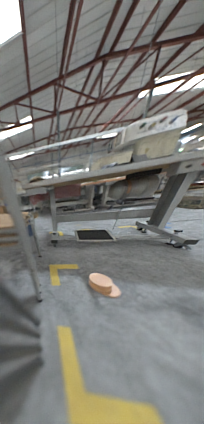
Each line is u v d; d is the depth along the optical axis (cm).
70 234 125.3
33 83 352.9
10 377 13.6
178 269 57.8
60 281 61.5
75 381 28.6
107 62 330.2
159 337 34.3
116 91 432.1
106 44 295.5
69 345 35.5
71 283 59.0
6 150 753.2
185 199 156.3
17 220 26.8
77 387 27.7
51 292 55.5
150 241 87.5
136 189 74.0
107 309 44.2
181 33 283.8
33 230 67.8
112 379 28.1
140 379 27.6
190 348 31.2
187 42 288.9
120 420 23.1
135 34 281.2
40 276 67.5
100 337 36.3
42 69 320.3
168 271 57.5
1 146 21.6
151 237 80.7
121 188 76.0
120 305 44.9
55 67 322.2
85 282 58.4
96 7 229.8
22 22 225.2
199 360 29.0
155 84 327.5
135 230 110.9
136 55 326.3
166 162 49.3
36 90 361.7
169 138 55.2
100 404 25.1
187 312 39.4
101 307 45.2
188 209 150.9
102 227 132.0
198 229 94.8
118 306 44.6
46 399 26.7
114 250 82.7
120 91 440.0
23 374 16.5
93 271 65.2
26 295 55.9
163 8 243.0
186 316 38.4
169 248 75.7
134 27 269.7
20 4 203.9
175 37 283.0
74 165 1043.3
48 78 348.3
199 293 45.0
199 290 46.1
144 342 33.7
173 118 50.5
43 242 114.8
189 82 421.2
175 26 271.9
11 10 210.2
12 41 249.6
